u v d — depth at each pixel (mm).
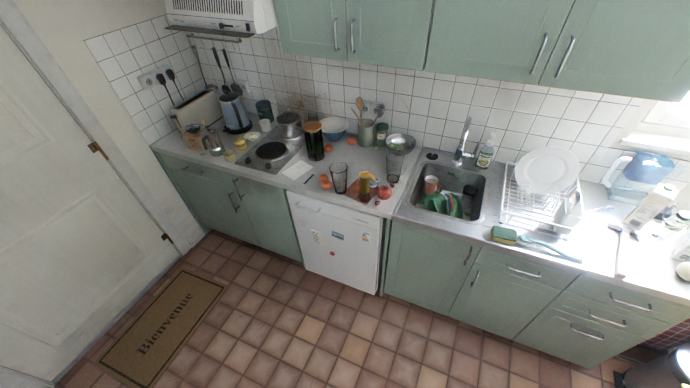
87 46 1434
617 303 1206
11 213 1352
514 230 1243
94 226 1689
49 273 1549
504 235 1227
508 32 945
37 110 1338
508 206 1385
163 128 1905
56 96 1390
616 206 1354
